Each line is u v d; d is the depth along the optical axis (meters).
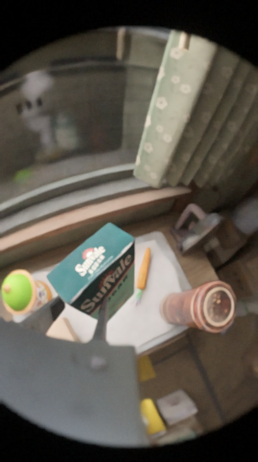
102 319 0.099
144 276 0.401
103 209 0.382
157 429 0.174
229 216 0.737
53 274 0.112
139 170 0.346
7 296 0.223
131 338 0.335
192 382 0.721
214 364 0.799
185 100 0.151
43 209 0.345
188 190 0.456
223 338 0.927
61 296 0.100
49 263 0.451
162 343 0.357
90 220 0.377
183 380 0.739
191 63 0.088
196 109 0.183
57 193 0.363
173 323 0.333
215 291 0.207
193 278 0.470
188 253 0.517
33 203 0.347
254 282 0.712
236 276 0.820
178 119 0.188
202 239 0.404
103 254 0.126
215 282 0.216
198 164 0.305
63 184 0.351
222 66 0.078
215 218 0.333
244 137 0.215
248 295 0.713
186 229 0.570
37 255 0.460
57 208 0.350
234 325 0.985
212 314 0.187
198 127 0.209
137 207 0.415
